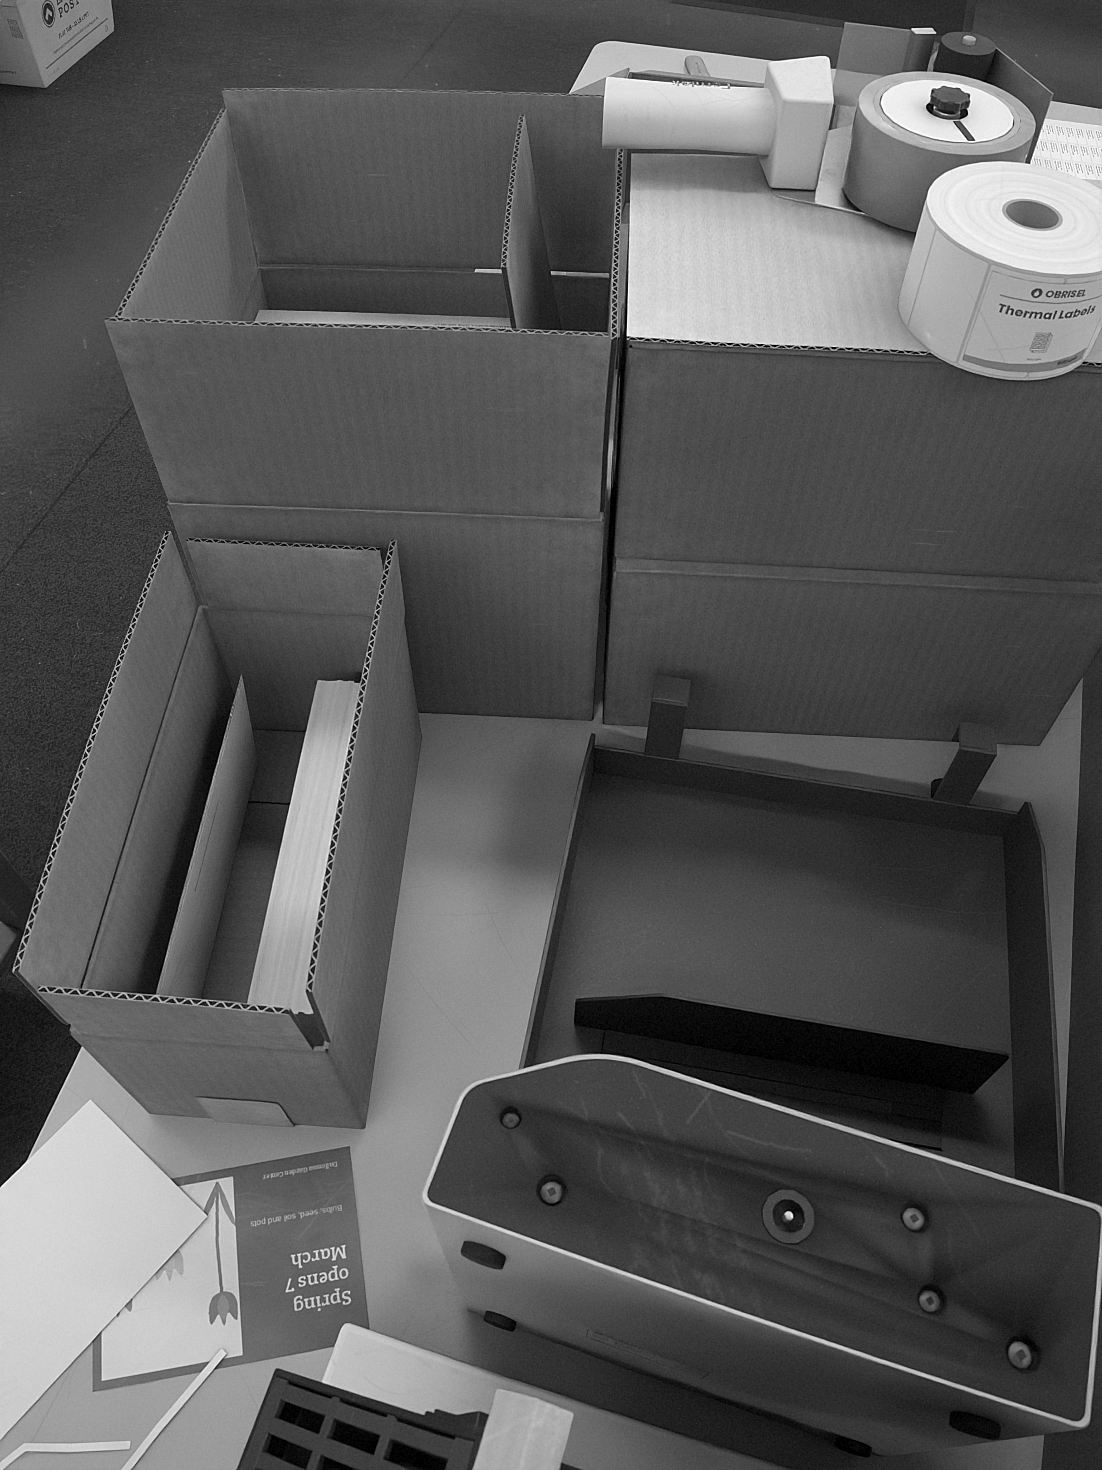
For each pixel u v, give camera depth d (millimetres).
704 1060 687
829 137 690
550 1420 322
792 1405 509
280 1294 613
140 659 628
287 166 760
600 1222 392
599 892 756
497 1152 405
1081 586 695
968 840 780
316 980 505
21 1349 594
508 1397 329
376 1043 690
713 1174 401
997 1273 381
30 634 1853
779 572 699
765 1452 570
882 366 575
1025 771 817
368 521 682
